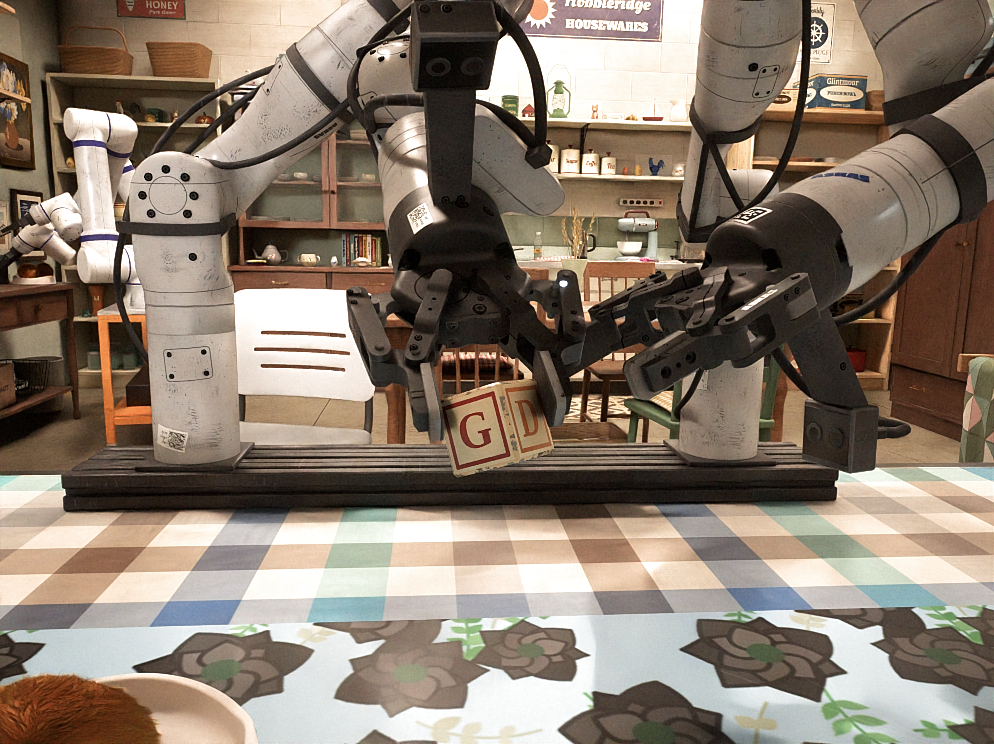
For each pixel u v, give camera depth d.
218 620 0.583
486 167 0.471
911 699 0.494
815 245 0.426
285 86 0.785
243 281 4.969
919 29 0.500
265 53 5.176
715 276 0.422
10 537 0.738
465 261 0.456
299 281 5.002
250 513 0.814
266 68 0.852
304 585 0.646
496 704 0.481
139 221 0.787
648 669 0.524
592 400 5.021
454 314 0.423
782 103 5.210
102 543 0.727
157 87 5.073
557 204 0.501
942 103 0.501
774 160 5.351
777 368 2.430
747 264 0.440
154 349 0.815
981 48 0.513
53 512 0.807
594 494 0.860
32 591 0.626
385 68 0.562
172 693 0.439
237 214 0.862
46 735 0.334
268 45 5.170
